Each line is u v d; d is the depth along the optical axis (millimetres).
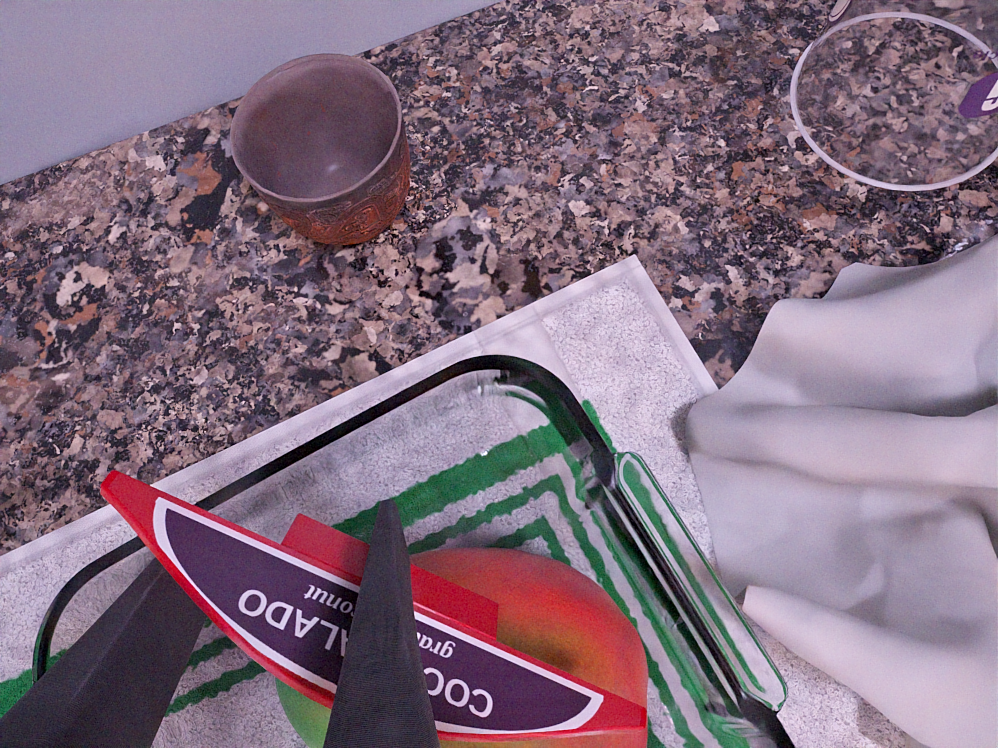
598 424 346
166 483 358
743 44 408
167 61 398
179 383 378
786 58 403
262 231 401
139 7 366
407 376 363
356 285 385
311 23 408
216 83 421
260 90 346
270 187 363
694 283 368
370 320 378
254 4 386
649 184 387
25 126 403
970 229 363
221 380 376
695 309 364
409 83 422
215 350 382
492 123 408
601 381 353
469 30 429
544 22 426
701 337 359
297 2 393
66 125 412
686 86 403
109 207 415
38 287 403
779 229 372
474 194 395
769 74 401
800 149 385
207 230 404
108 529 353
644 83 407
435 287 381
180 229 406
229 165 416
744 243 372
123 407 377
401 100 419
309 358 375
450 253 386
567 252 380
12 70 372
